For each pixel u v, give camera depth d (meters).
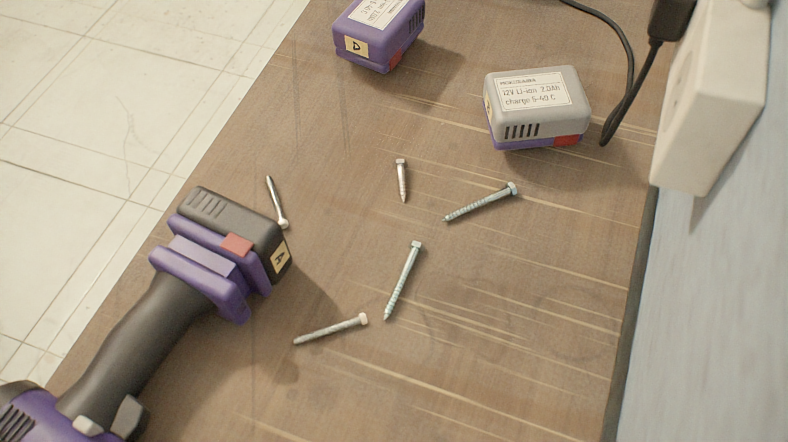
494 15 0.728
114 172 1.674
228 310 0.487
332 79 0.679
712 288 0.344
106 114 1.793
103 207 1.610
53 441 0.417
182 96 1.823
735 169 0.367
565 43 0.698
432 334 0.511
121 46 1.954
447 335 0.510
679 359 0.367
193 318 0.491
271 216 0.581
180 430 0.475
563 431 0.465
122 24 2.012
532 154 0.611
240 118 0.651
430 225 0.570
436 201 0.584
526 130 0.570
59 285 1.487
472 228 0.566
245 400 0.486
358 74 0.681
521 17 0.724
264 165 0.615
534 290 0.530
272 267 0.513
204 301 0.486
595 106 0.644
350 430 0.470
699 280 0.374
